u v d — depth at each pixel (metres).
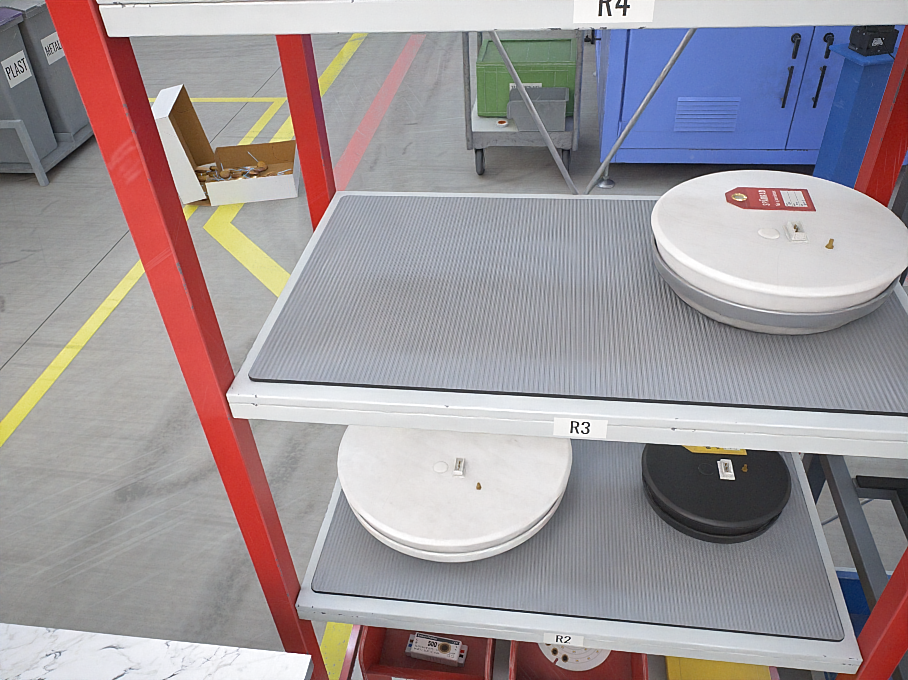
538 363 0.752
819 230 0.767
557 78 2.977
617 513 1.067
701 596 0.957
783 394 0.697
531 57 3.012
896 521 1.700
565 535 1.043
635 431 0.701
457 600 0.972
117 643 0.748
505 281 0.870
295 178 3.133
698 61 2.686
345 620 0.990
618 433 0.706
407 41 4.738
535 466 1.032
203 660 0.729
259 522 0.870
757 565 0.989
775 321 0.718
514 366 0.750
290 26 0.508
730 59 2.667
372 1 0.490
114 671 0.725
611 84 2.779
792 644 0.905
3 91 3.153
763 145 2.845
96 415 2.129
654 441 0.706
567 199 1.018
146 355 2.335
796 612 0.933
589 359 0.752
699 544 1.019
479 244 0.938
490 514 0.972
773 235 0.759
